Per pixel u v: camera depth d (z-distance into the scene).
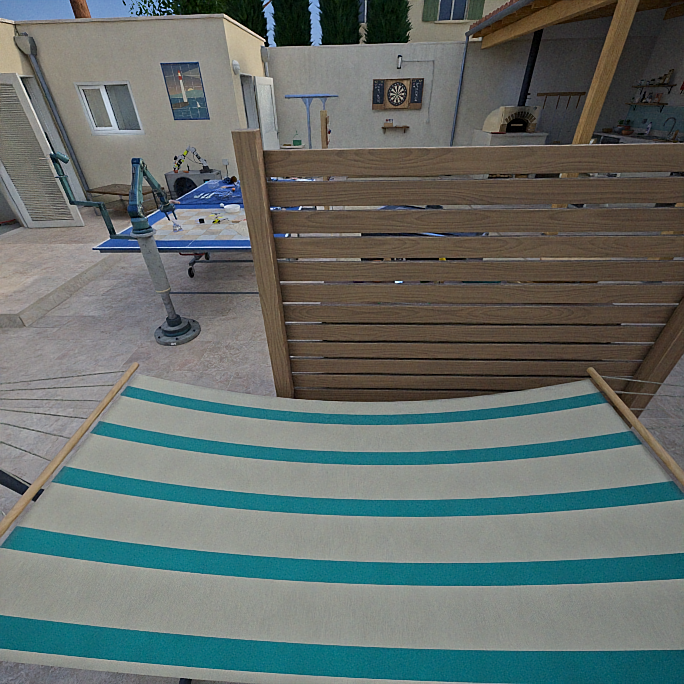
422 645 0.887
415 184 1.268
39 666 1.279
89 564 0.978
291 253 1.441
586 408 1.369
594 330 1.599
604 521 1.050
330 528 1.135
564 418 1.362
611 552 0.985
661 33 7.244
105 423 1.330
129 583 0.962
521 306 1.542
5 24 5.386
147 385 1.524
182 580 0.987
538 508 1.122
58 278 3.749
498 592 0.961
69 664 0.818
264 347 2.892
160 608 0.929
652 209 1.285
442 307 1.560
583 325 1.596
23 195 5.514
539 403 1.448
